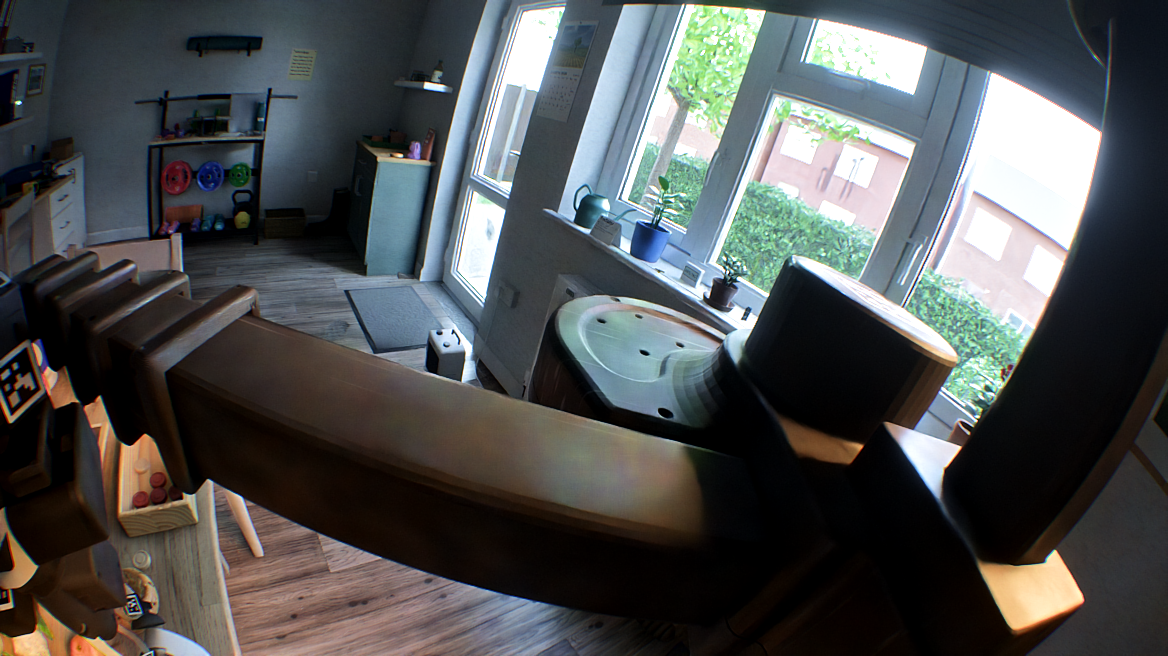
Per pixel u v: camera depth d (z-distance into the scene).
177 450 0.097
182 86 1.830
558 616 1.186
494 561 0.110
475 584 0.117
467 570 0.113
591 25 1.409
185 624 0.277
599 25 1.383
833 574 0.092
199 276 2.052
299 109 2.611
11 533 0.050
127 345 0.089
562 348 0.175
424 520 0.103
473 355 2.302
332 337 2.029
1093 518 0.425
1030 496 0.060
